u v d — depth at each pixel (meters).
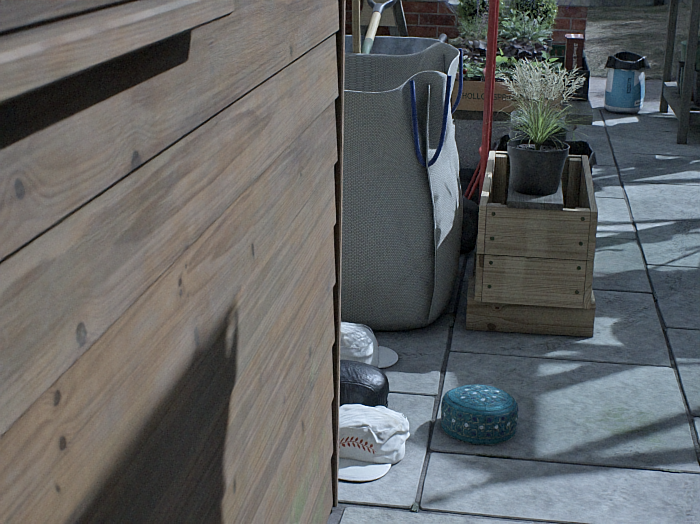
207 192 1.261
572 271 3.194
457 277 3.784
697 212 4.619
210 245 1.298
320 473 2.166
